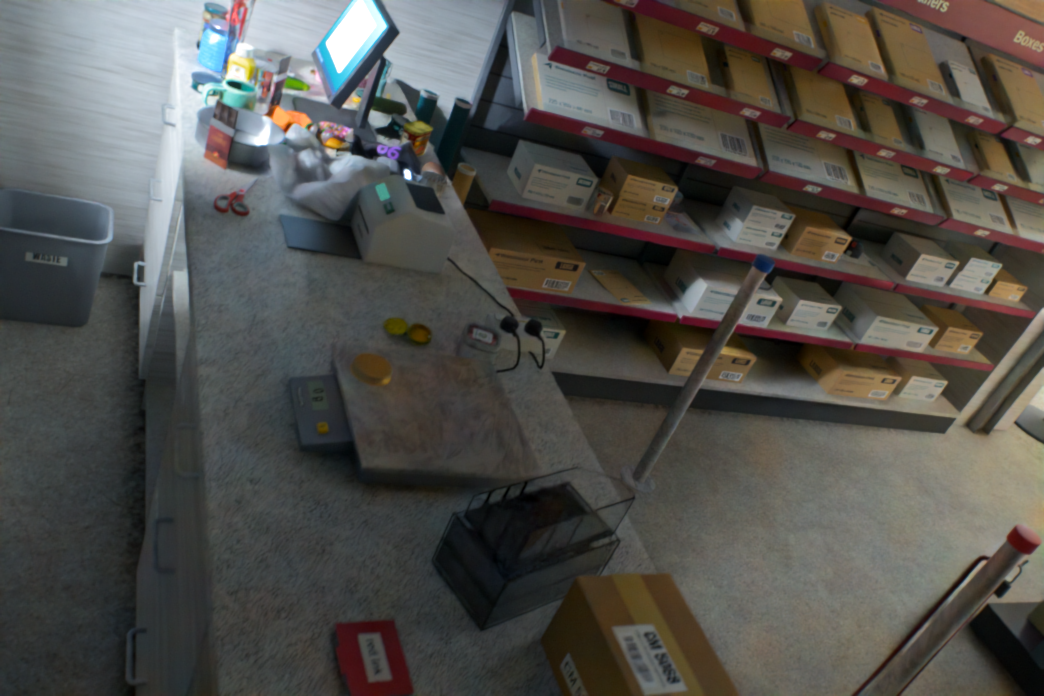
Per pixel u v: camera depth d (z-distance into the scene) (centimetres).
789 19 300.1
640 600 123.8
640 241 381.1
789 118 311.8
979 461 453.8
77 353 279.4
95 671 199.6
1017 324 451.8
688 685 114.4
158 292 250.2
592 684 117.6
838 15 317.0
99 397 267.7
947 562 365.4
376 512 139.2
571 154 324.3
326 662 114.5
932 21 354.3
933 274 398.6
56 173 292.1
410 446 146.2
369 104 256.7
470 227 235.7
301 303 178.3
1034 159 383.9
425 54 305.9
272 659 112.0
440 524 142.2
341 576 126.5
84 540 225.8
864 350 404.9
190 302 168.2
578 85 295.6
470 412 159.7
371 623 119.7
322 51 257.3
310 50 293.3
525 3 303.8
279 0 281.2
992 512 414.6
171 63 282.6
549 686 124.2
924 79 326.6
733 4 288.2
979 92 344.7
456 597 131.1
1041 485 457.5
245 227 194.1
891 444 433.3
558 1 284.0
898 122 352.3
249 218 197.8
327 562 127.7
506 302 209.5
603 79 303.0
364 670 113.5
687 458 357.6
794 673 280.3
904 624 321.3
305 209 210.6
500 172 321.0
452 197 247.1
